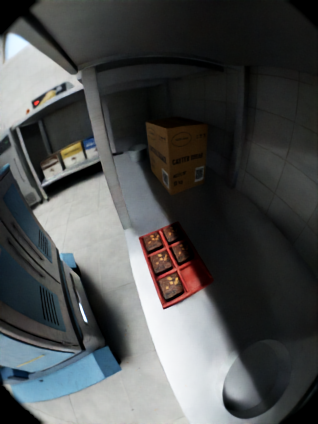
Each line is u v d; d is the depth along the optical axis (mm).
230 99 529
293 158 337
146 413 171
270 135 407
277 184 449
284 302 260
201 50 206
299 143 291
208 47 183
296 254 356
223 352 221
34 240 259
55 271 309
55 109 1051
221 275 379
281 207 452
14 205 202
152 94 1491
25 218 247
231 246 446
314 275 267
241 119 460
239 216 542
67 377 166
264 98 356
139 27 104
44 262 268
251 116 461
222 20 74
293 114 268
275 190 467
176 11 70
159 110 1459
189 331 278
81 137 1539
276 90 286
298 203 360
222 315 294
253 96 401
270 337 206
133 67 326
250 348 206
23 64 474
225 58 233
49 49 60
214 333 263
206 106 722
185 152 582
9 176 199
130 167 971
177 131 510
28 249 212
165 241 469
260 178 536
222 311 302
